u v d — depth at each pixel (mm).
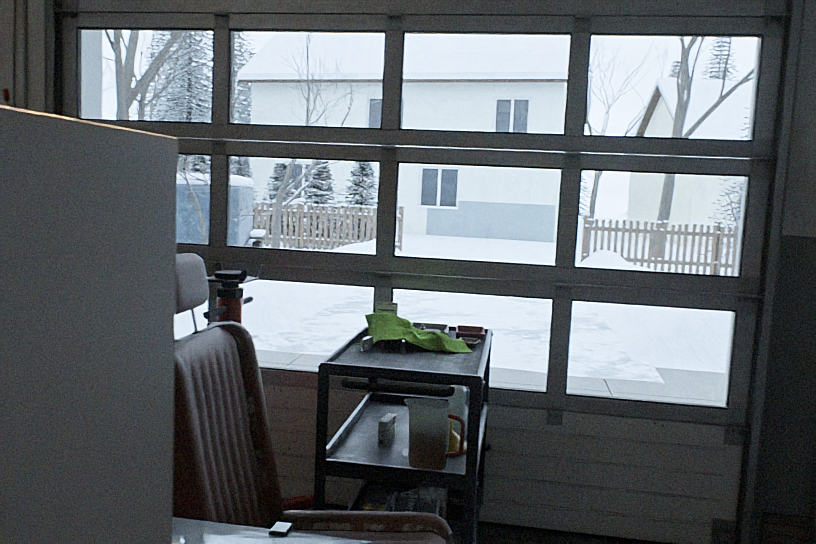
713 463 2878
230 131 3071
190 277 1751
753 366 2819
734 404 2844
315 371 3126
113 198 295
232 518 1761
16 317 242
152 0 3074
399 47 2924
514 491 3019
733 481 2872
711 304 2822
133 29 3105
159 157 330
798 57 2646
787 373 2851
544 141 2866
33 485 256
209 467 1691
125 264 307
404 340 2461
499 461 3017
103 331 294
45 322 257
